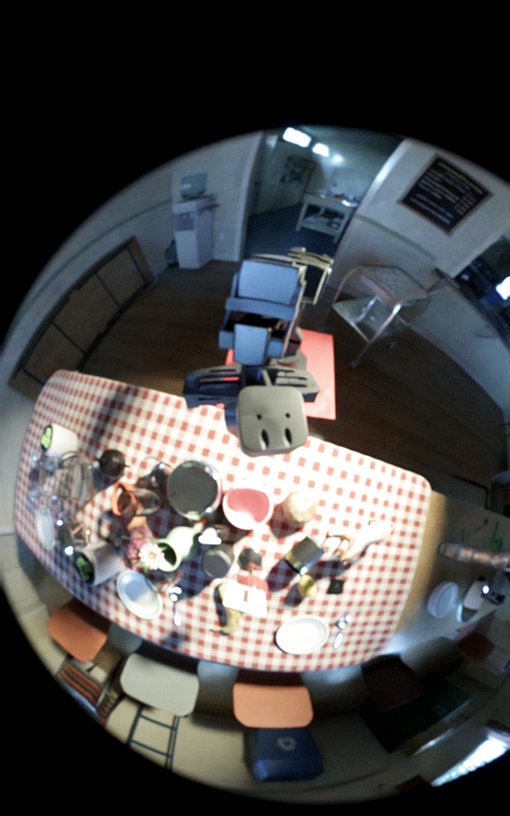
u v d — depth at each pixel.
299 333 0.518
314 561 0.470
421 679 1.331
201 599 0.417
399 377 1.740
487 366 2.020
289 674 0.650
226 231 0.959
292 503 0.490
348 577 0.561
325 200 1.156
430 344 2.082
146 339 1.034
